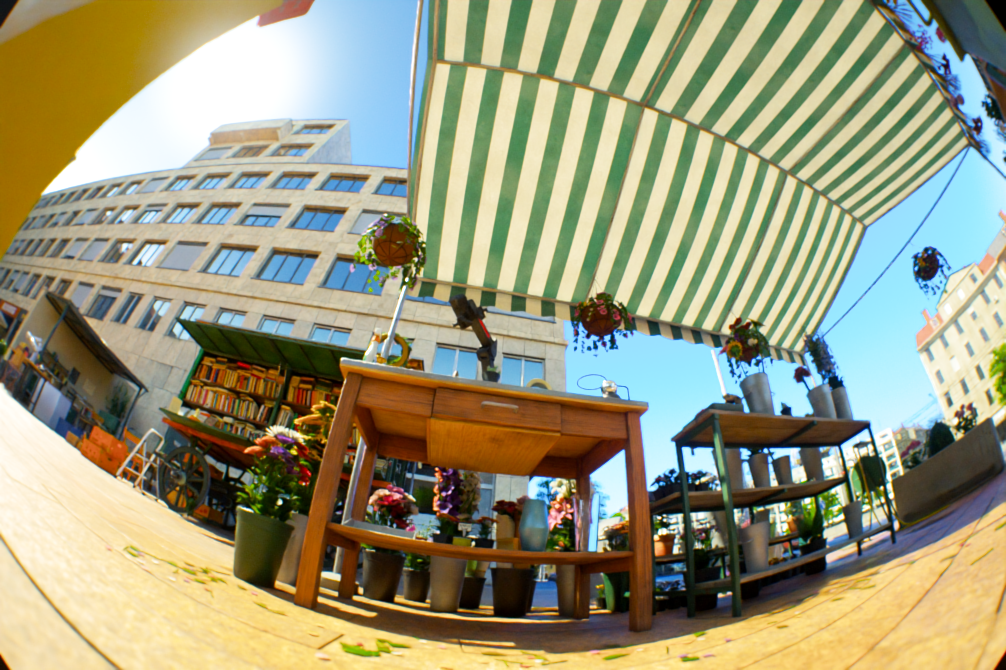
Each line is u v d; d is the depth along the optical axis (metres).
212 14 0.273
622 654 0.592
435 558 1.591
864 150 1.572
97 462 2.377
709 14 1.239
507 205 2.470
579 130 2.154
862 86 1.137
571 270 2.780
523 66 1.891
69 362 4.873
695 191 2.337
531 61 1.845
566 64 1.830
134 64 0.189
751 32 1.228
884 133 1.325
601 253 2.664
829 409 1.494
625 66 1.760
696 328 3.039
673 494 1.358
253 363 4.324
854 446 2.140
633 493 1.185
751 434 1.422
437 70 1.925
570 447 1.719
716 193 2.329
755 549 1.030
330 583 1.390
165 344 9.173
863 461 1.994
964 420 1.127
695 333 3.062
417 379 1.282
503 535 1.703
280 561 0.970
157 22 0.174
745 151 2.119
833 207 2.252
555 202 2.453
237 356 3.927
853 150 1.636
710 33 1.355
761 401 1.446
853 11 0.707
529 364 11.636
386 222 2.002
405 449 1.718
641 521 1.118
